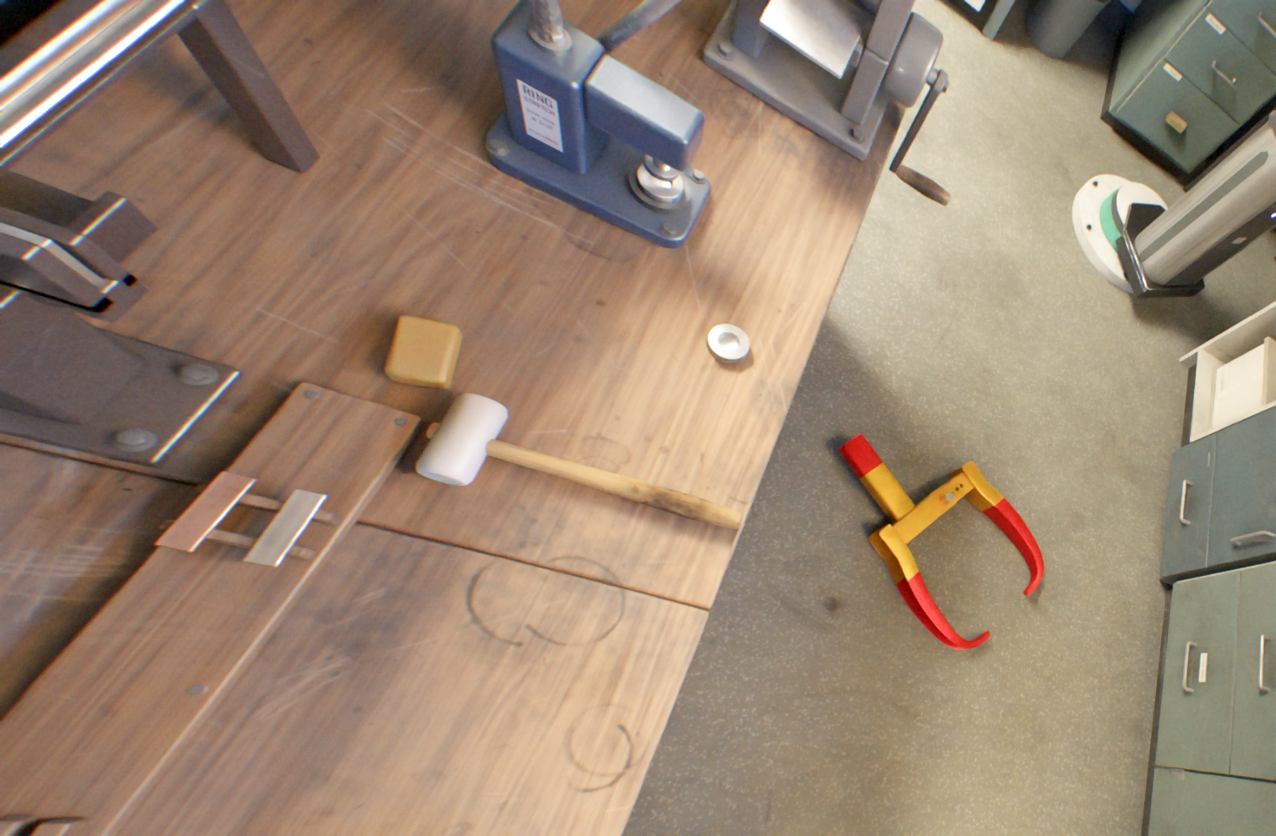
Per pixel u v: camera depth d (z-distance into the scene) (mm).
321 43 643
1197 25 2164
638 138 652
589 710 611
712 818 1306
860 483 1658
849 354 1733
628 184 733
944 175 2073
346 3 662
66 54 431
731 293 787
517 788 572
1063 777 1752
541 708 594
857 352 1747
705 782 1315
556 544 630
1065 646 1863
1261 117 2439
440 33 696
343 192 619
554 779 586
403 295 620
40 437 491
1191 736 1722
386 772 536
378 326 605
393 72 665
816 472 1603
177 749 484
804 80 896
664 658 653
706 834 1294
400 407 597
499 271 665
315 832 511
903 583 1644
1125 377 2281
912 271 1911
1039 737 1744
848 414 1688
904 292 1877
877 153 958
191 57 595
